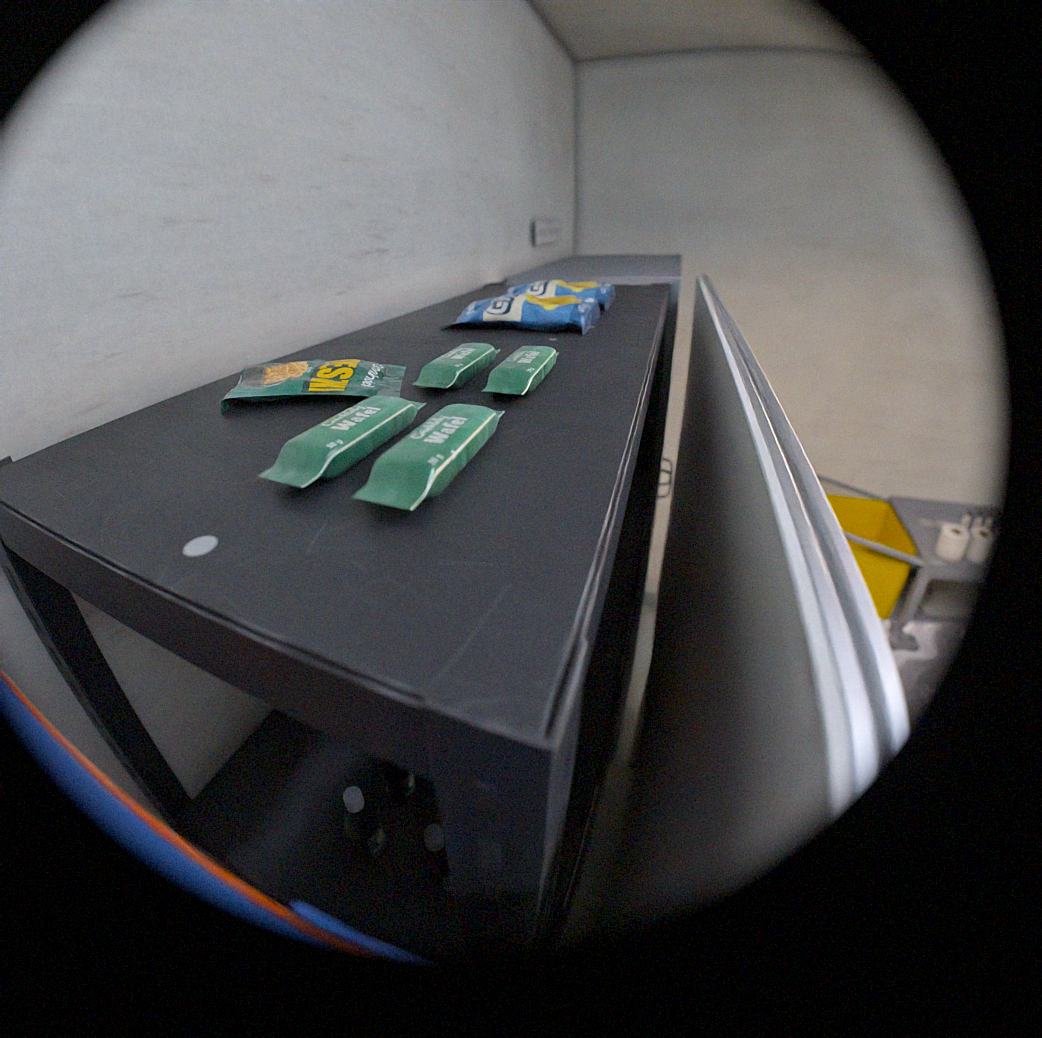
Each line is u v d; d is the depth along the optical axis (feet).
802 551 0.554
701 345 2.449
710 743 0.791
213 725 1.672
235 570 0.615
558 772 0.402
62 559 0.722
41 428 1.091
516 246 4.302
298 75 1.724
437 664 0.466
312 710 0.523
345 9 1.891
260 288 1.717
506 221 3.998
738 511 0.917
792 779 0.376
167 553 0.653
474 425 0.876
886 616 4.888
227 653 0.560
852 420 5.855
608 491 0.754
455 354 1.362
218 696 1.692
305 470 0.802
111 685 1.240
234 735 1.772
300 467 0.809
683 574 1.959
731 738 0.649
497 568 0.597
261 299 1.728
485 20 3.189
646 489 3.364
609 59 5.525
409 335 1.991
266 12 1.525
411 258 2.664
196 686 1.596
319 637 0.504
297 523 0.715
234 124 1.505
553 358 1.369
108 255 1.200
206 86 1.379
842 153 4.872
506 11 3.524
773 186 5.327
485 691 0.434
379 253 2.378
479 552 0.629
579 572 0.581
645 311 2.231
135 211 1.250
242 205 1.592
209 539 0.684
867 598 0.465
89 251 1.150
